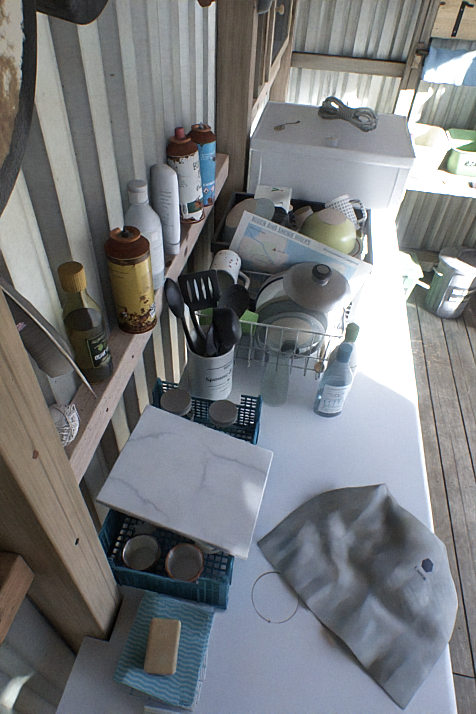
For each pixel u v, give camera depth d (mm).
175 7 847
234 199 1410
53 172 536
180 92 958
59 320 658
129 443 851
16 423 371
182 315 962
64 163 556
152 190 888
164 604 746
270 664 731
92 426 664
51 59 496
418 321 2794
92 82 591
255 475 868
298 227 1394
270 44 1686
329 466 997
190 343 1022
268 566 840
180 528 766
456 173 2279
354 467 998
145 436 869
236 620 774
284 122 1447
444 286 2694
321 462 1003
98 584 648
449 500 1943
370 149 1315
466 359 2572
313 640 758
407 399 1146
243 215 1121
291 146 1314
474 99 2411
